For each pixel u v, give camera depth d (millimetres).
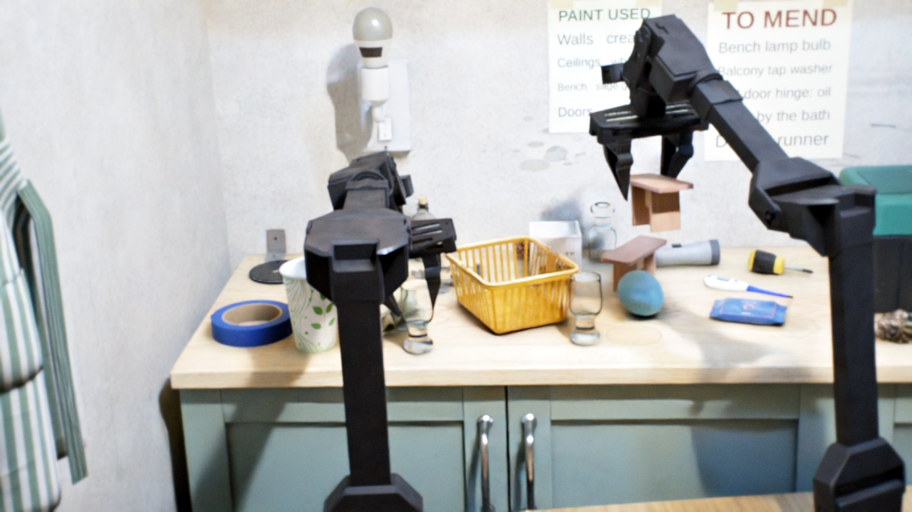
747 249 1990
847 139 1949
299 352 1661
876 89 1923
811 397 1607
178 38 1787
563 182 1992
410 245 1219
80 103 1399
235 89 1971
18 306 1054
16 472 1084
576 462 1662
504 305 1666
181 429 1769
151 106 1655
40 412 1098
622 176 1556
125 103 1551
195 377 1619
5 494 1082
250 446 1678
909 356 1587
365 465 1245
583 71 1932
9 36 1216
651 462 1656
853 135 1947
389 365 1612
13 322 1050
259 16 1934
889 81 1918
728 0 1888
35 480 1101
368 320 1177
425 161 1993
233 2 1929
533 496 1623
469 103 1960
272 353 1661
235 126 1990
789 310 1744
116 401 1500
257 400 1647
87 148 1417
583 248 2025
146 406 1614
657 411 1624
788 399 1610
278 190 2020
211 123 1959
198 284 1868
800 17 1891
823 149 1952
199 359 1651
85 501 1396
